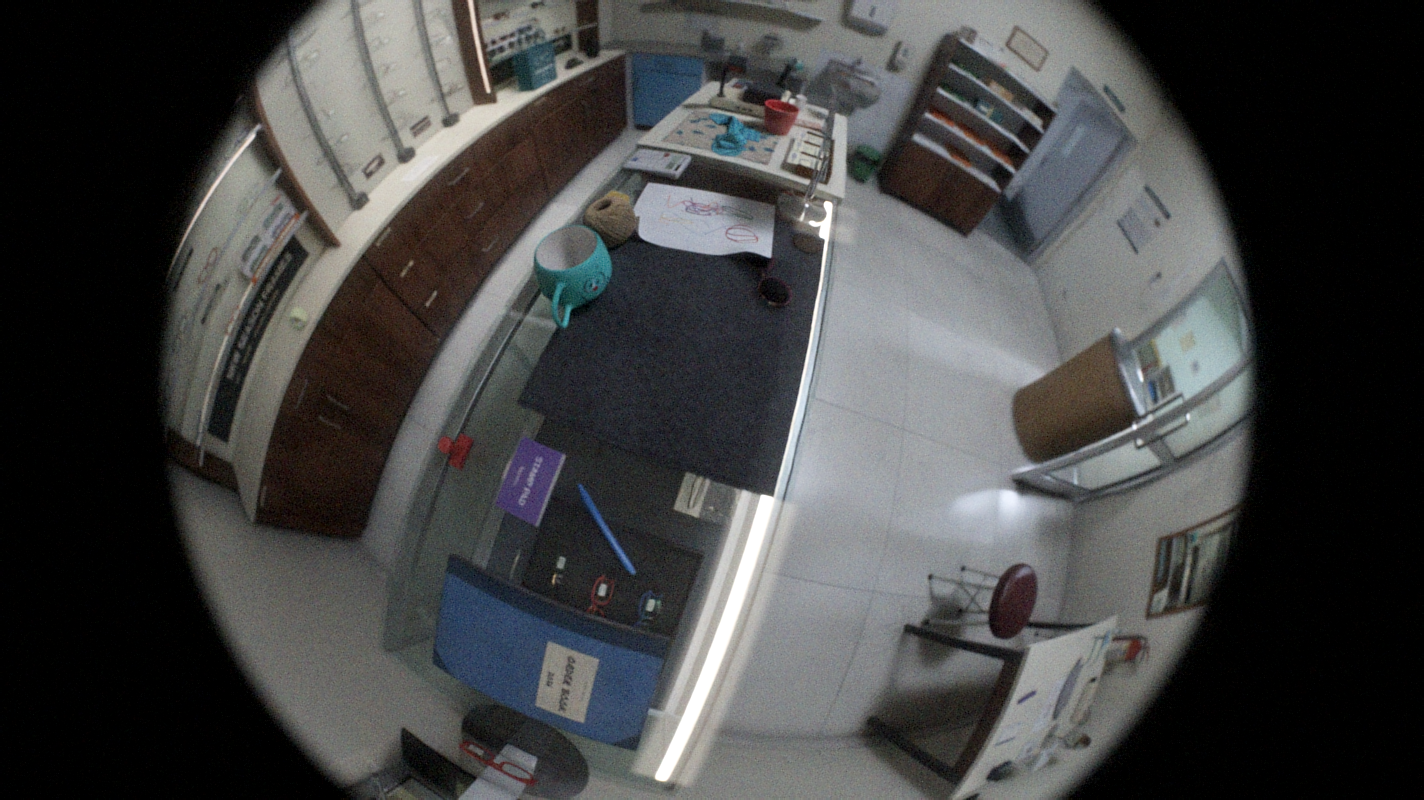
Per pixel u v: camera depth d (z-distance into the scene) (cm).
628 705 30.6
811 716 95.8
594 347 52.0
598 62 145.1
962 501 140.1
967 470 147.0
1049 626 84.3
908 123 182.6
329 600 48.2
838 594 120.5
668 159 72.1
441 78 83.7
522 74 111.1
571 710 29.1
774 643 110.9
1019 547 130.3
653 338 53.6
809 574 123.6
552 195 192.5
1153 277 78.3
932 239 219.2
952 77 133.0
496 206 140.8
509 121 116.2
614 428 47.4
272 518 41.2
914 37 120.0
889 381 162.4
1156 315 80.5
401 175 90.1
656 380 50.9
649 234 62.4
